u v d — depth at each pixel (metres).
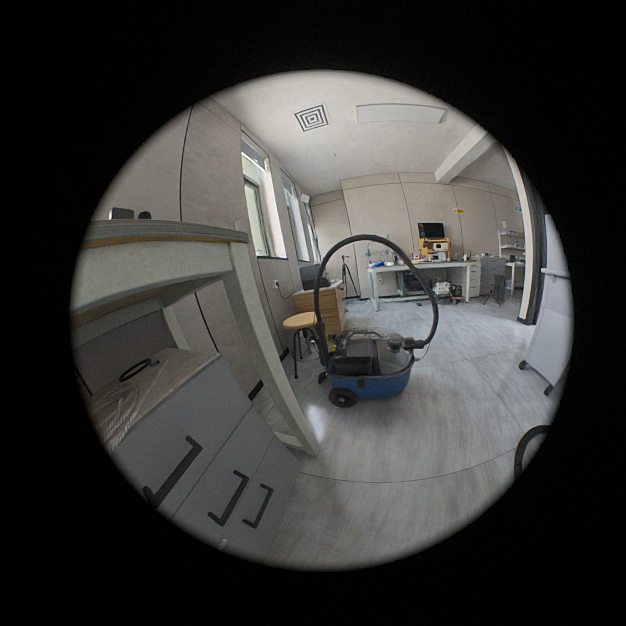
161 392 0.134
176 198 0.385
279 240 1.629
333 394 0.723
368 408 0.712
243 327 0.283
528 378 0.332
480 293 1.925
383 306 2.488
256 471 0.236
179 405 0.140
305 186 2.345
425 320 1.590
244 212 0.936
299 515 0.242
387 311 2.193
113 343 0.198
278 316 1.417
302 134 0.959
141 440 0.062
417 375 0.837
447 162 1.107
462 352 0.869
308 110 0.572
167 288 0.339
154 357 0.291
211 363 0.223
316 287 0.713
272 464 0.297
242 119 0.501
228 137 0.514
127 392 0.118
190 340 0.558
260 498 0.200
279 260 1.503
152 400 0.114
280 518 0.212
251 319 0.272
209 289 0.690
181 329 0.515
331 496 0.314
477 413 0.411
